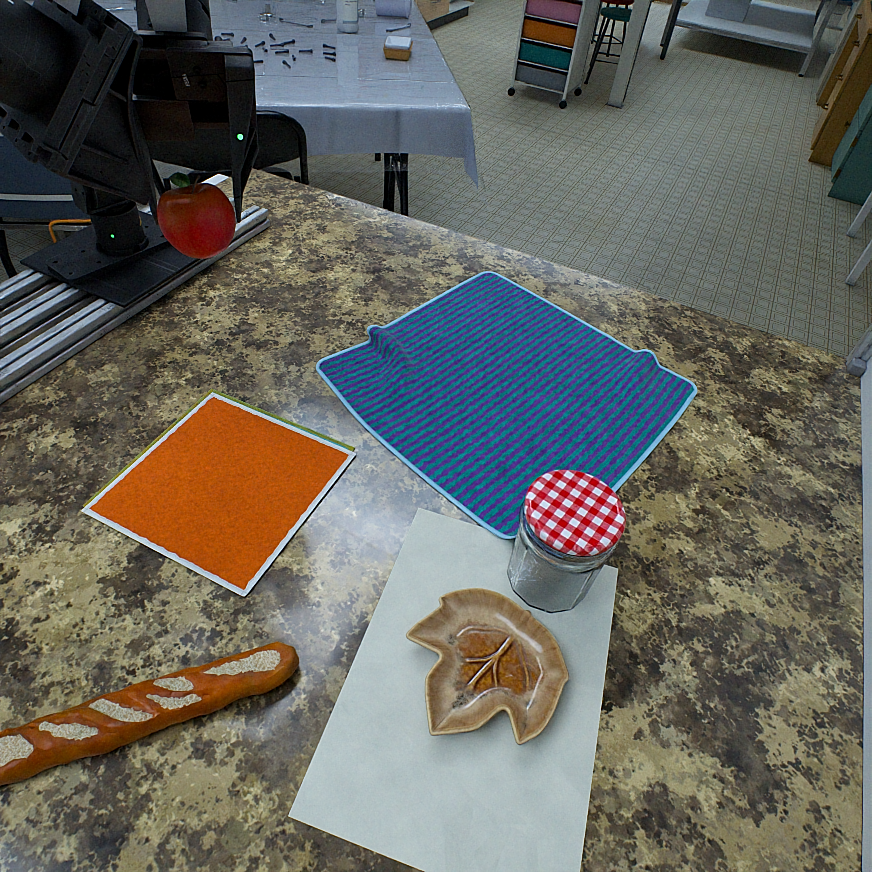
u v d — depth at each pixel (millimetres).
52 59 338
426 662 520
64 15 348
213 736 466
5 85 332
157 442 663
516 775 463
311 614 542
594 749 480
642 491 671
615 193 3200
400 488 649
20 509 594
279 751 463
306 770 455
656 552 616
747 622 568
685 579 596
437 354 806
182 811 430
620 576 593
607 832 441
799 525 654
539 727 470
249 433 683
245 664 484
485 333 846
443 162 3307
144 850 412
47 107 350
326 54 2069
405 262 962
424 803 446
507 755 473
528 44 3933
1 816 418
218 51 433
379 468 666
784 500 677
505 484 661
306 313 850
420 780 456
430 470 667
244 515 606
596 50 4358
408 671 513
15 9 319
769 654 547
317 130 1788
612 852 432
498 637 532
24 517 588
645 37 5686
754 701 516
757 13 5814
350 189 2999
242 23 2282
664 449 718
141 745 458
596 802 454
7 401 693
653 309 923
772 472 705
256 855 416
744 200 3273
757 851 438
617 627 556
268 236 987
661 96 4440
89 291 792
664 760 478
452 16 5486
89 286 797
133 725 444
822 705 518
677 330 890
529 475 672
